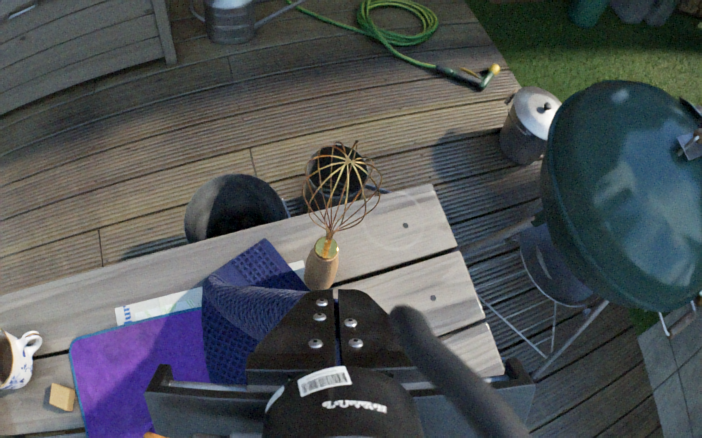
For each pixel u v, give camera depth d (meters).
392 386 0.147
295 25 1.820
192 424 0.156
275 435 0.127
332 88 1.700
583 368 1.377
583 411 1.315
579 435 1.278
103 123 1.524
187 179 1.479
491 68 1.810
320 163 1.350
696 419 1.321
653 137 0.617
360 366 0.165
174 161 1.497
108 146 1.489
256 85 1.665
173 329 0.484
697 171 0.593
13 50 1.205
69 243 1.328
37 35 1.216
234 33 1.676
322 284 0.500
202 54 1.703
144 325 0.480
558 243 0.776
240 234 0.543
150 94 1.598
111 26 1.364
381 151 1.611
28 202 1.358
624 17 2.244
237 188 1.276
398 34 1.784
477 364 0.514
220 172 1.502
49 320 0.463
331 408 0.128
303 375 0.149
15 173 1.393
